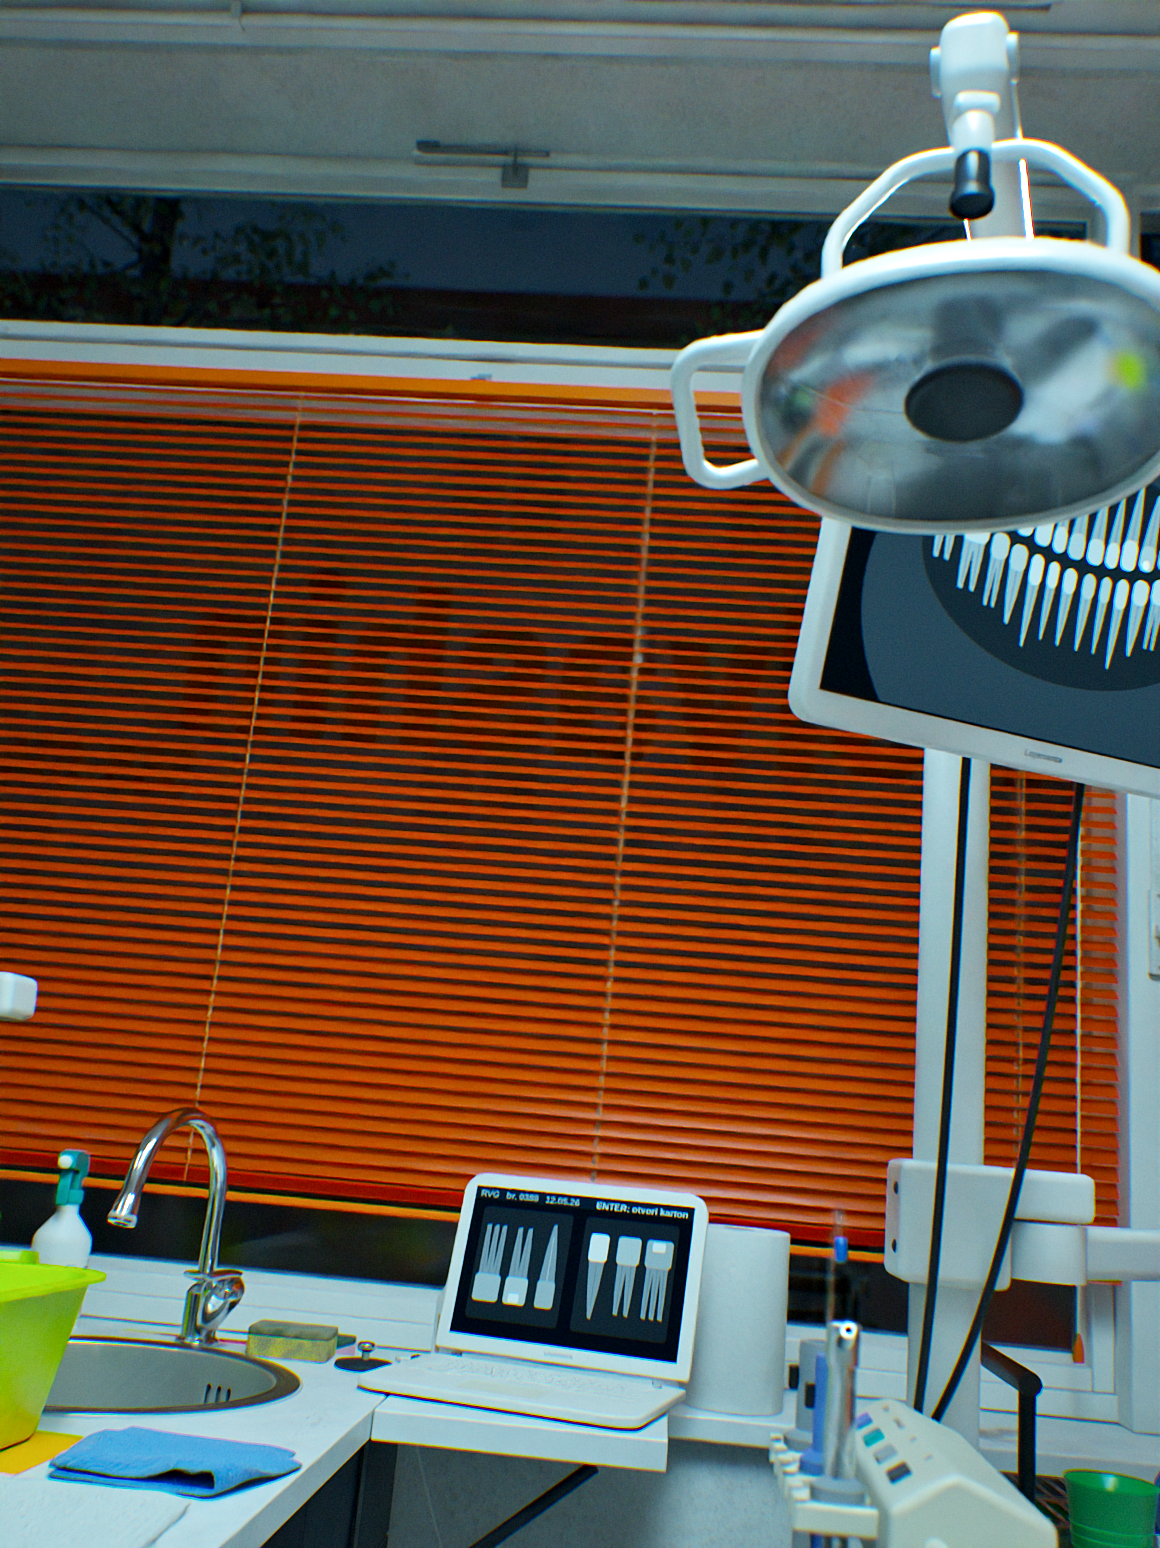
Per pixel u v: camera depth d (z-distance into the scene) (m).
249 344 2.355
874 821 2.058
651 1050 1.989
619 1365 1.610
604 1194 1.715
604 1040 2.083
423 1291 2.006
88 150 2.486
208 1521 0.960
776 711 2.192
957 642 1.011
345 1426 1.294
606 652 2.234
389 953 2.043
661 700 2.208
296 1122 1.988
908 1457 0.832
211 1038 2.120
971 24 0.883
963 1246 1.064
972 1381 1.059
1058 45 2.057
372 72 2.249
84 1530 0.884
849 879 2.036
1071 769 1.058
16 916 2.186
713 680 2.124
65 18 2.178
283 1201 1.958
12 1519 0.894
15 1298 1.034
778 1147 1.942
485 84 2.253
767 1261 1.741
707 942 2.030
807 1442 0.937
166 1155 1.991
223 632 2.282
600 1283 1.662
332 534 2.314
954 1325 1.063
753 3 2.054
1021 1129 1.935
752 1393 1.702
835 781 2.159
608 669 2.226
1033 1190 1.080
